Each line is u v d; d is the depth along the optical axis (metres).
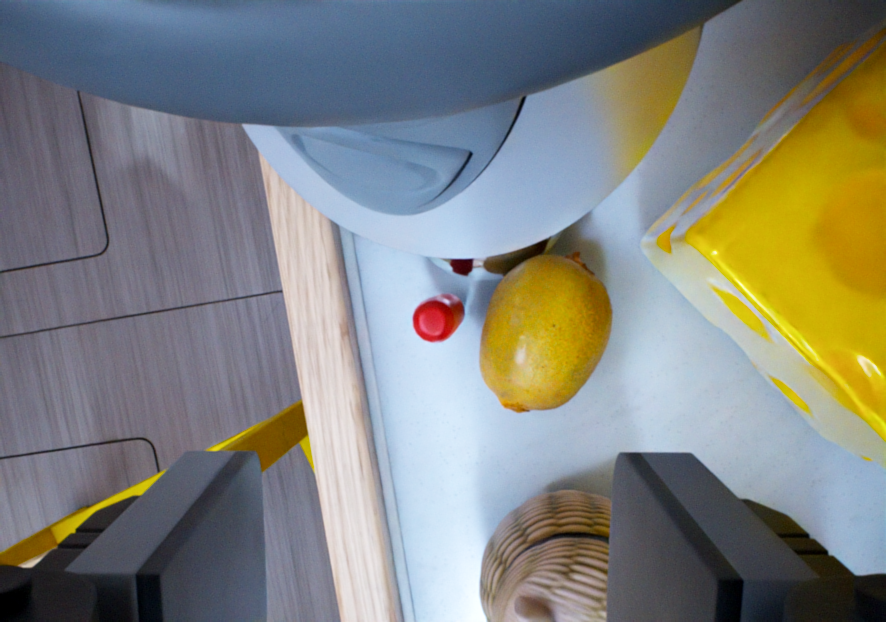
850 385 0.259
